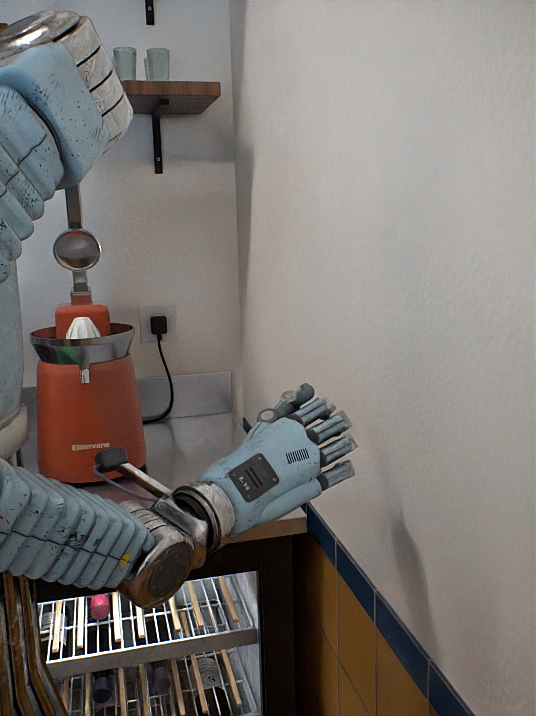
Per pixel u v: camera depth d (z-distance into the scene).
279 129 1.195
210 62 1.521
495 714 0.639
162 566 0.553
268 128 1.266
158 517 0.584
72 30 0.516
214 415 1.649
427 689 0.767
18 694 0.678
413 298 0.739
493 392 0.602
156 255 1.571
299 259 1.137
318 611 1.171
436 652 0.749
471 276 0.623
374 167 0.814
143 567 0.541
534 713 0.578
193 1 1.490
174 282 1.592
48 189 0.483
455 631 0.703
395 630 0.843
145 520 0.571
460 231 0.635
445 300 0.672
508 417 0.582
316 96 0.995
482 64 0.581
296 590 1.304
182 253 1.584
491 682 0.642
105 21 1.456
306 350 1.136
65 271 1.531
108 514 0.508
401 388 0.786
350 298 0.922
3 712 0.645
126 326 1.326
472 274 0.621
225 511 0.616
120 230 1.542
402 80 0.727
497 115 0.566
